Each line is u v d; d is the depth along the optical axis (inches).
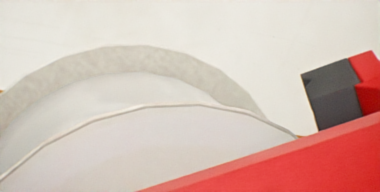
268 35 15.52
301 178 3.46
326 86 5.28
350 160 3.44
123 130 5.14
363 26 15.25
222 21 15.61
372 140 3.53
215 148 5.36
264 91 15.66
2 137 6.54
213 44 15.69
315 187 3.34
